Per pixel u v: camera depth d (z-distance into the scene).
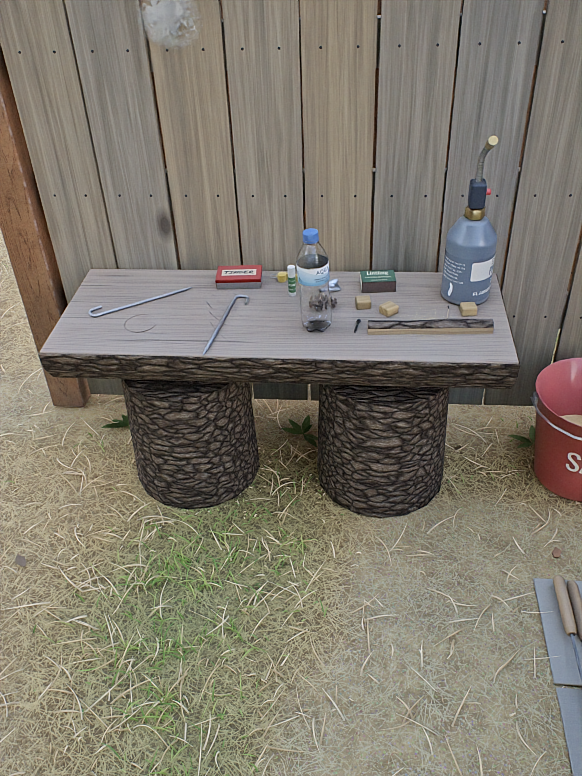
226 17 1.419
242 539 1.649
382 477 1.606
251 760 1.267
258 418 1.976
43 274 1.783
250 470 1.756
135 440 1.694
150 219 1.694
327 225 1.660
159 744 1.295
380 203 1.617
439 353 1.398
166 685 1.381
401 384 1.452
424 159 1.549
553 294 1.715
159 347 1.452
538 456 1.715
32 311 1.853
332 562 1.589
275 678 1.383
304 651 1.424
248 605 1.510
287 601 1.514
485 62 1.425
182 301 1.585
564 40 1.390
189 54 1.467
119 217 1.698
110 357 1.445
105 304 1.588
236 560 1.603
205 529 1.676
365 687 1.363
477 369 1.383
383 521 1.675
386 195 1.604
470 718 1.312
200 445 1.615
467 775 1.237
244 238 1.699
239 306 1.559
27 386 2.128
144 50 1.471
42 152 1.620
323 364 1.409
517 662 1.391
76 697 1.361
